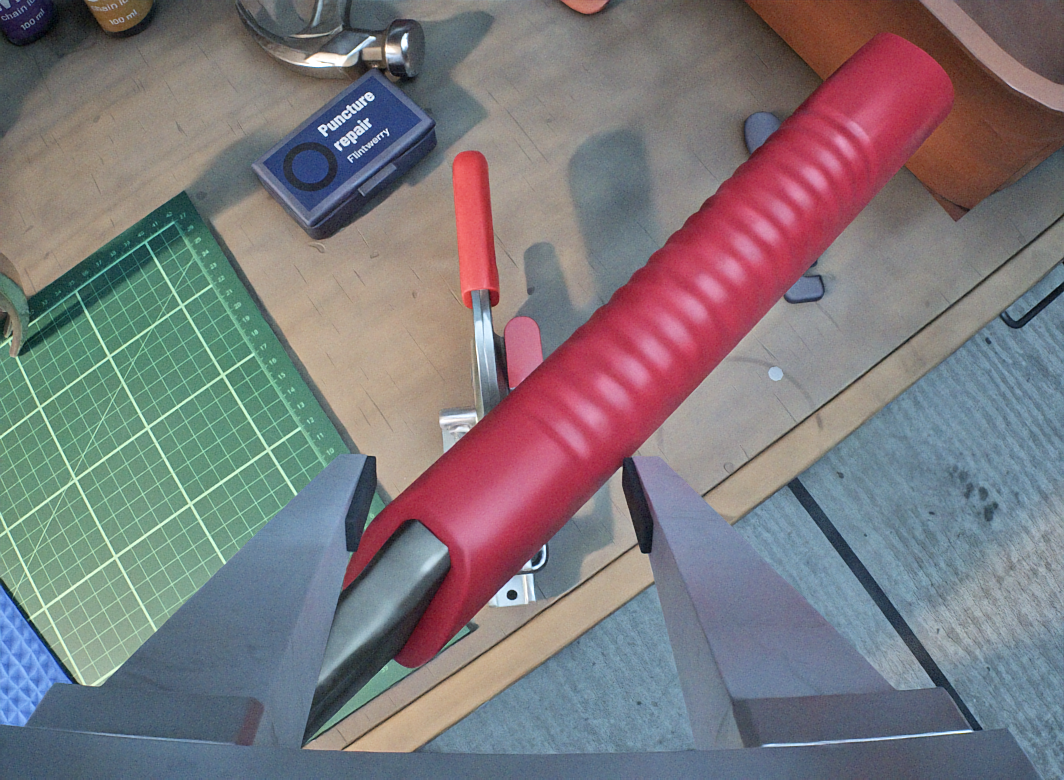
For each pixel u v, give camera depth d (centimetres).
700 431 48.0
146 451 48.5
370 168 50.0
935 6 37.6
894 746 8.9
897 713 10.4
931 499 136.3
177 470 48.1
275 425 48.6
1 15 53.5
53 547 47.2
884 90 22.4
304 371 49.7
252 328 50.1
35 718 9.9
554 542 46.8
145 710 10.3
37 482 48.2
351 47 51.9
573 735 129.3
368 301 50.6
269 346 49.8
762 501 48.2
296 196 49.7
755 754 8.9
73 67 56.2
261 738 10.5
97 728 9.9
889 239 50.6
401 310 50.4
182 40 56.3
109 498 47.8
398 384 49.3
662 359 20.0
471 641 45.6
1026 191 51.2
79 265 51.7
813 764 8.7
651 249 50.9
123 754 8.6
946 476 137.1
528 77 54.2
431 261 51.1
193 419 48.8
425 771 8.7
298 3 56.6
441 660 45.4
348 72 53.0
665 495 18.2
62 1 58.0
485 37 55.2
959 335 48.9
